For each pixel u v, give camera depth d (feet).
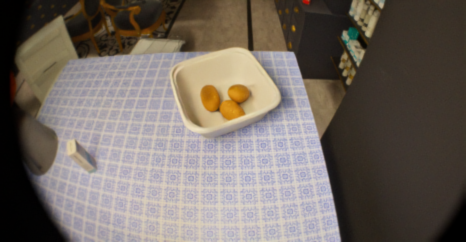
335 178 2.818
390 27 1.716
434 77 1.174
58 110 2.297
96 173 1.825
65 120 2.209
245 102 2.699
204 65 2.674
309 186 1.995
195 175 2.014
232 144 2.297
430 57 1.212
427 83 1.254
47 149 1.684
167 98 2.664
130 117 2.407
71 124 2.188
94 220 1.445
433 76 1.185
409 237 1.093
